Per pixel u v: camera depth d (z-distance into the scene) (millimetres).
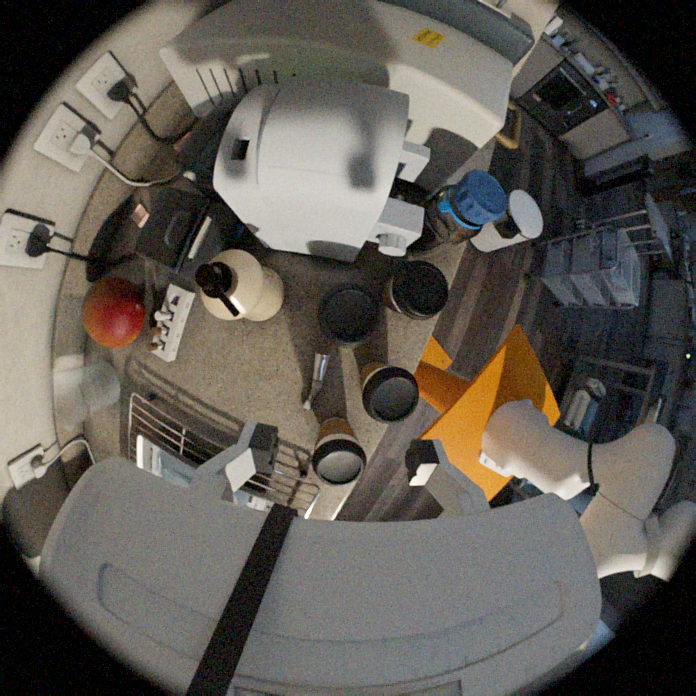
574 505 1586
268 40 102
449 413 430
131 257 278
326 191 142
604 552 95
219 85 173
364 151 120
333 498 373
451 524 59
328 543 52
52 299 175
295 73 155
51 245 138
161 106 188
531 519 56
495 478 473
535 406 465
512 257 1346
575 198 1400
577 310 1489
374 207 152
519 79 923
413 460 105
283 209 172
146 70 101
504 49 113
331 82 104
